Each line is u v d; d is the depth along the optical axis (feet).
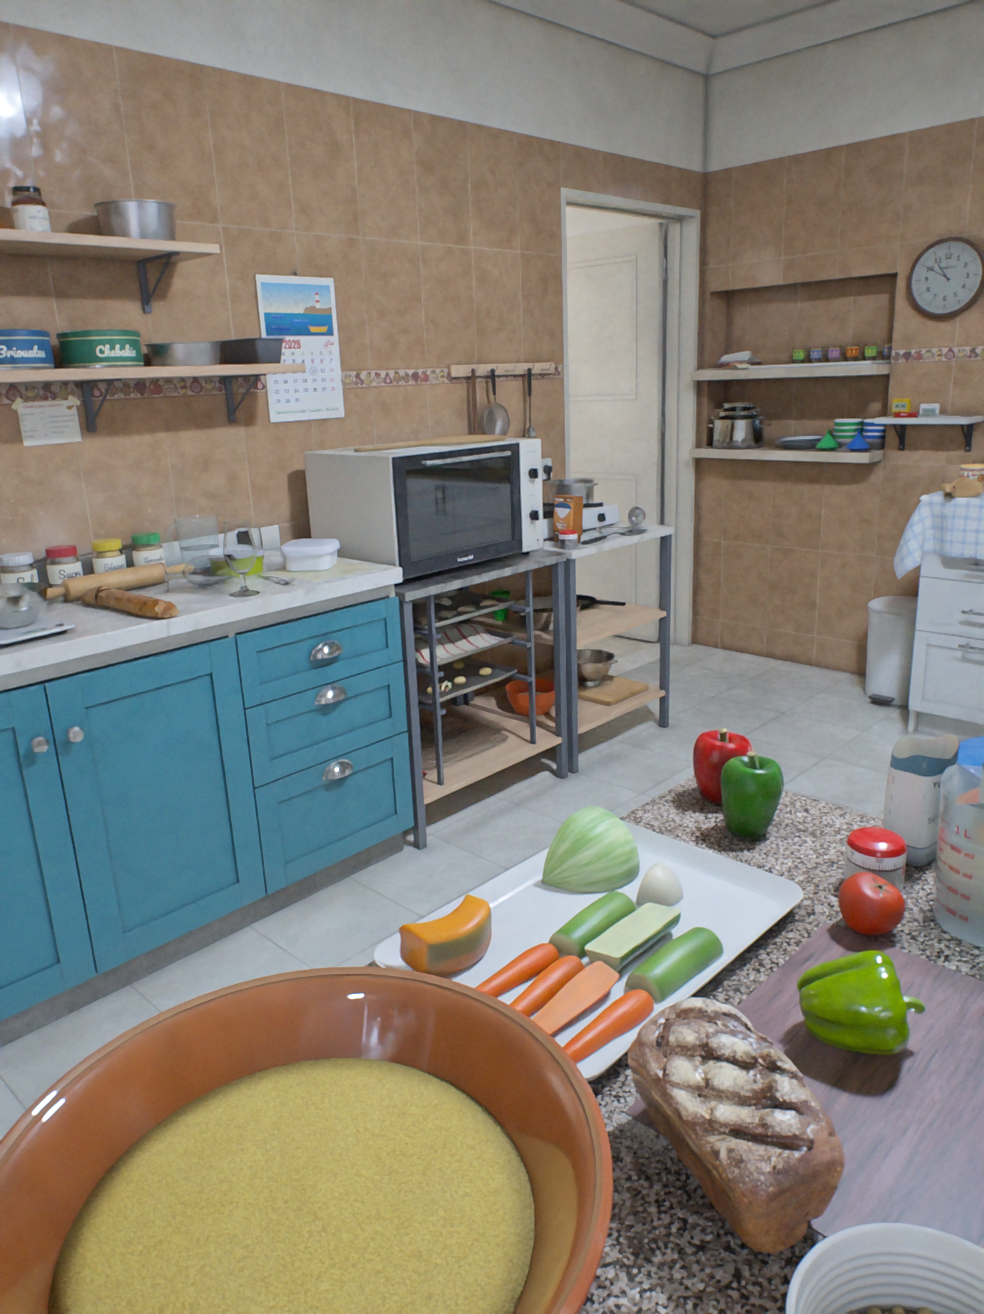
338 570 8.348
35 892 6.581
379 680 8.494
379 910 8.308
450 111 10.358
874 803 9.910
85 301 7.950
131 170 8.038
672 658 15.163
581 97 11.782
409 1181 2.167
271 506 9.579
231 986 2.626
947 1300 1.767
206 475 9.009
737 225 13.723
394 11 9.633
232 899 7.750
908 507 12.940
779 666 14.530
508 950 3.156
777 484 14.209
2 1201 2.007
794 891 3.348
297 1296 1.896
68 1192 2.152
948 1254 1.761
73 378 7.223
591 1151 2.039
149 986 7.386
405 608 8.650
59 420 7.955
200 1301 1.899
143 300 8.272
